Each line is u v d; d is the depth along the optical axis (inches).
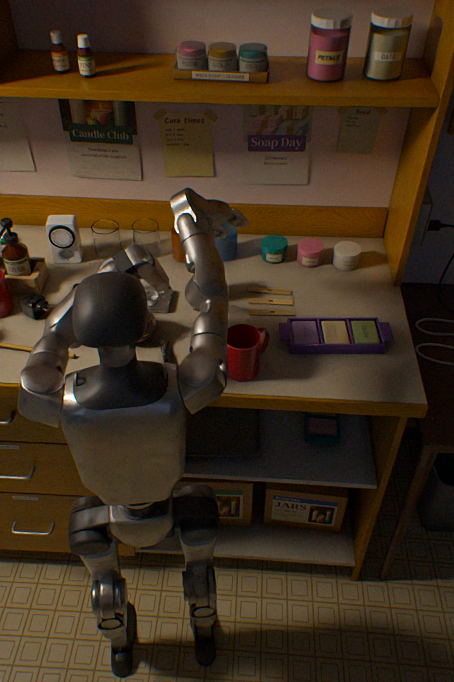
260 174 63.63
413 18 53.08
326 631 71.54
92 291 34.46
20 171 65.69
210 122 60.25
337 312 58.32
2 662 69.43
